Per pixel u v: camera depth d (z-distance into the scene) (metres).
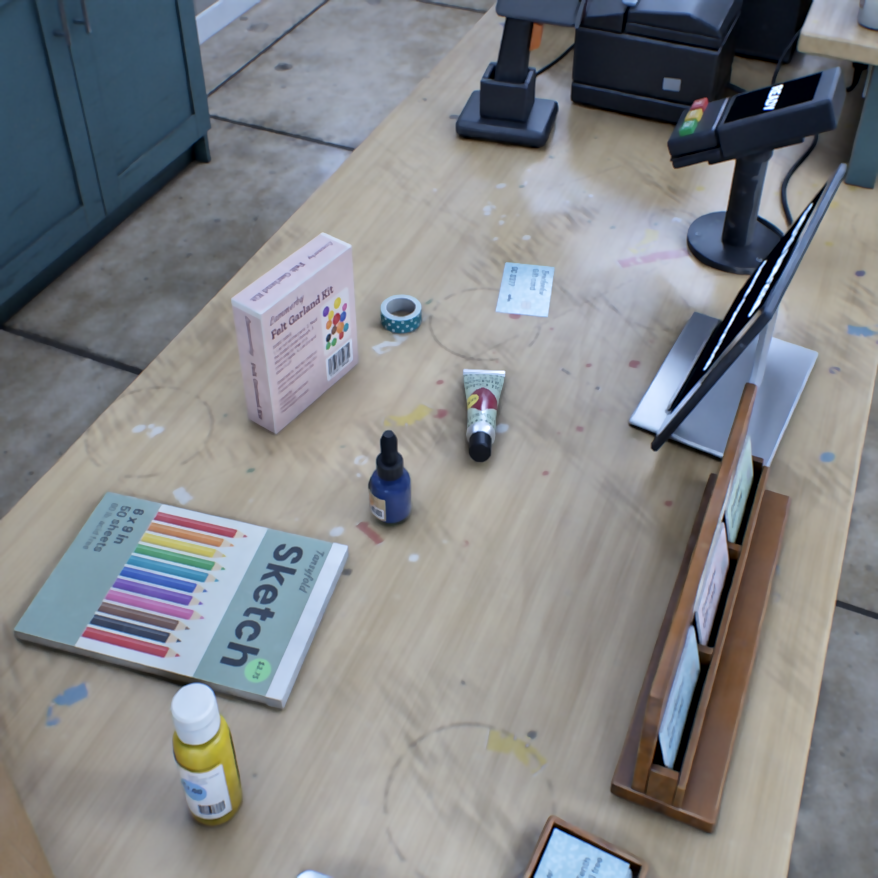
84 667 0.768
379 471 0.842
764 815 0.689
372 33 3.908
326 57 3.757
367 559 0.843
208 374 1.005
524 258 1.149
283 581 0.813
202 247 2.886
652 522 0.873
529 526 0.869
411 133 1.350
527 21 1.259
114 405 0.973
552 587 0.824
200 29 3.802
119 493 0.893
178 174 3.166
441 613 0.805
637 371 1.013
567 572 0.834
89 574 0.816
